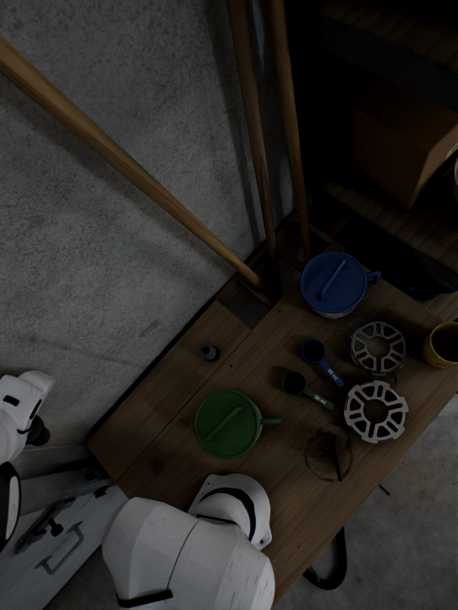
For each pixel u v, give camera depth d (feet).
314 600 4.920
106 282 2.236
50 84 1.122
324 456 2.799
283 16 1.639
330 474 2.757
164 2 1.437
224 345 3.209
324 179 3.018
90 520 4.453
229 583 1.606
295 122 2.188
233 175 2.485
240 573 1.633
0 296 1.746
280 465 2.851
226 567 1.641
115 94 1.531
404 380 2.814
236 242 3.109
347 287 2.711
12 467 1.614
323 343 3.025
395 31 1.525
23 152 1.411
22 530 3.170
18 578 3.892
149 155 1.864
